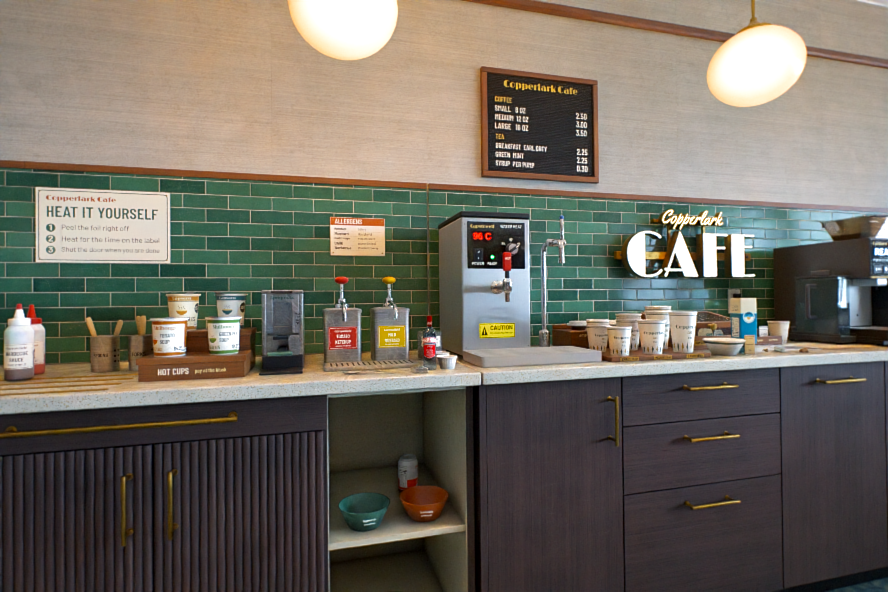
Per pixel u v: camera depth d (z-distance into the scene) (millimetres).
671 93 2262
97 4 1648
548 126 2077
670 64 2263
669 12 2265
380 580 1695
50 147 1607
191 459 1168
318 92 1838
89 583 1109
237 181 1749
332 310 1489
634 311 2184
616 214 2165
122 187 1652
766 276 2386
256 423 1207
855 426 1739
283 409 1224
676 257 2166
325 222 1829
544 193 2068
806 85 2482
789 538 1653
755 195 2387
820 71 2509
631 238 2102
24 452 1079
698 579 1552
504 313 1634
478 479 1373
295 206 1801
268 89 1790
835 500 1710
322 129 1840
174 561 1156
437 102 1961
